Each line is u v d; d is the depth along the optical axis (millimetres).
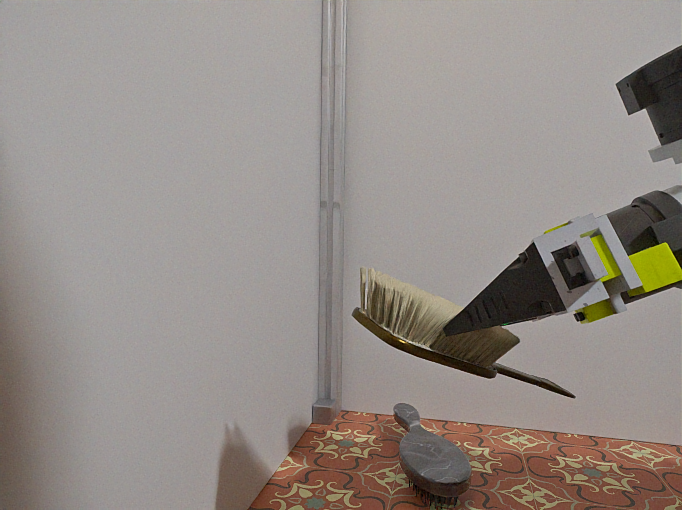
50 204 258
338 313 746
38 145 251
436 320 304
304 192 669
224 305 450
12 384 240
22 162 242
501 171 712
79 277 279
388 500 536
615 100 675
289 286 620
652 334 682
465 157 721
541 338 713
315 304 735
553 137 694
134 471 332
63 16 264
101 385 299
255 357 523
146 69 332
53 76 259
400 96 736
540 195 702
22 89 241
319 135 731
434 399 751
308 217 689
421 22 724
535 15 691
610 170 681
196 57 393
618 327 691
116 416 313
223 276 447
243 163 481
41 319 255
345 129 755
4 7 231
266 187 539
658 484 582
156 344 351
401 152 740
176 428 380
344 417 756
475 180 720
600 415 702
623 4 667
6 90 233
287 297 614
